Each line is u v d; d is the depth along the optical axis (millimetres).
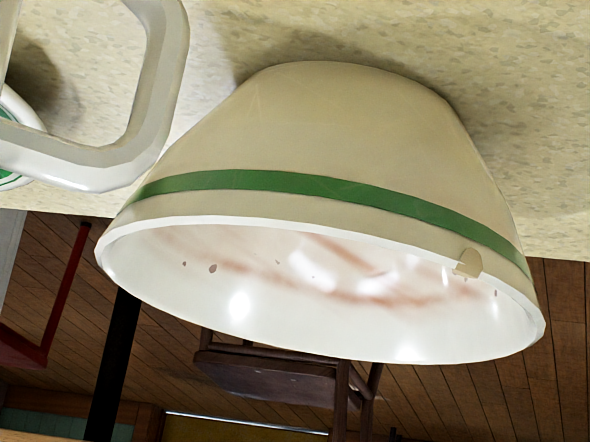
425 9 332
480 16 330
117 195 523
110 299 4538
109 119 445
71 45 392
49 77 419
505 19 329
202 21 361
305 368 2989
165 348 5170
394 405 5432
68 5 367
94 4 363
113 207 539
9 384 6738
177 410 6566
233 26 360
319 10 342
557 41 335
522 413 5120
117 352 3277
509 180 432
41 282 4482
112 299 4533
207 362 3046
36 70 415
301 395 3223
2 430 2891
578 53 339
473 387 4834
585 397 4658
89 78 414
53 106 443
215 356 3044
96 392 3251
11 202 559
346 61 369
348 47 360
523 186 435
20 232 1690
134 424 6486
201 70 392
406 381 4942
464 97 377
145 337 5035
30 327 5249
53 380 6375
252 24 357
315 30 354
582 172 414
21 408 6668
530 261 3315
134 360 5517
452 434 5826
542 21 327
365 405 3284
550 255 497
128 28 374
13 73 421
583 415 4952
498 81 363
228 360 3034
